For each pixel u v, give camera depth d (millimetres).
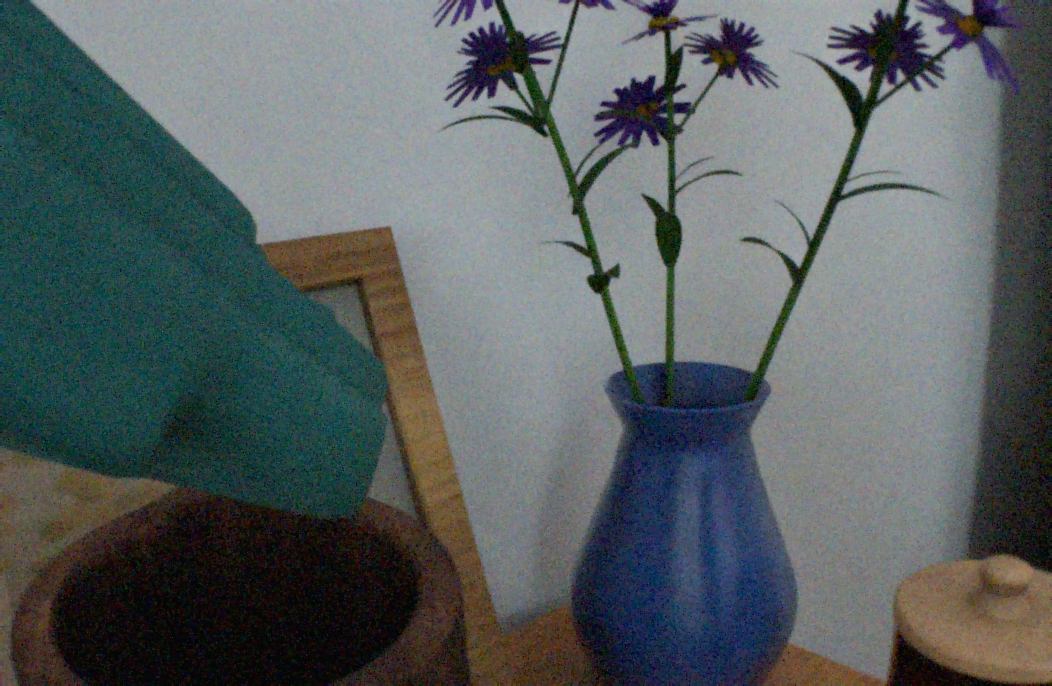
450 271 472
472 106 468
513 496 521
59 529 310
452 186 466
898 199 795
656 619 378
